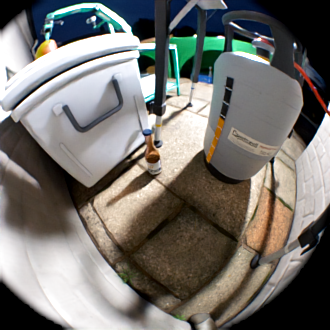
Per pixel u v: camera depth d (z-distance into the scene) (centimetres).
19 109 13.0
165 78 30.3
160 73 28.4
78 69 19.9
